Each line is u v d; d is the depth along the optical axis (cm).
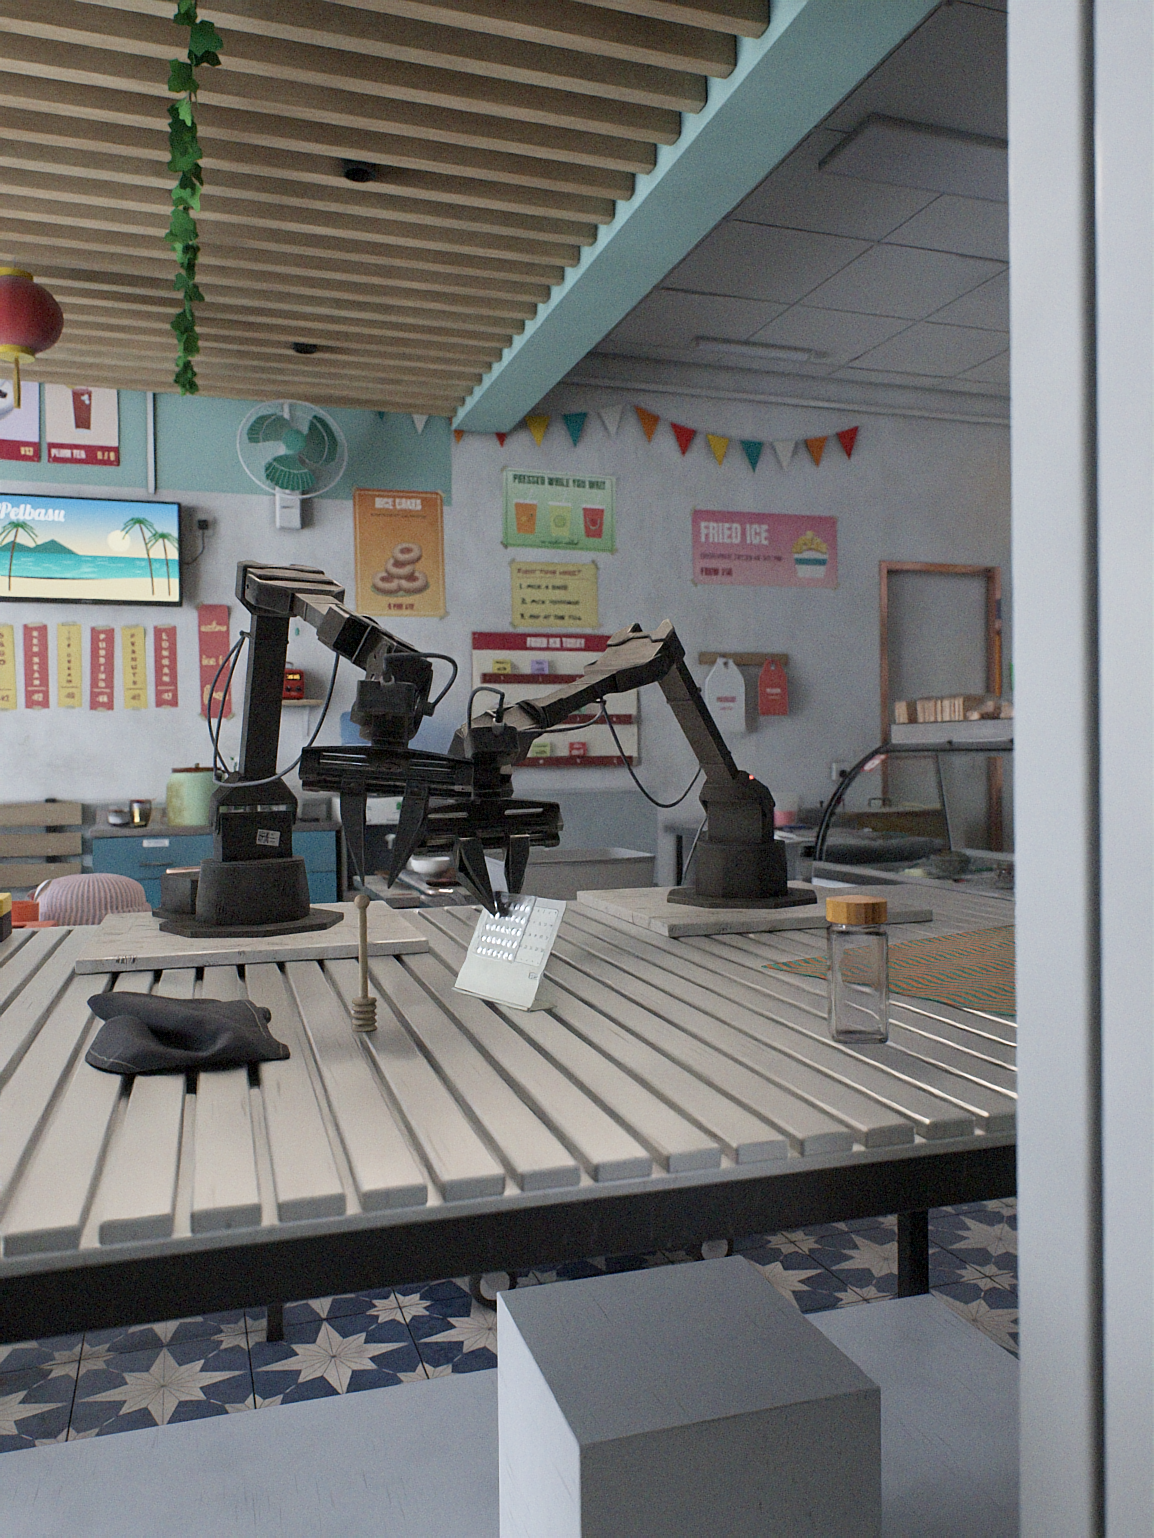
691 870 560.7
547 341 410.0
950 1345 173.1
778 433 574.5
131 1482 142.6
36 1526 134.6
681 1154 64.8
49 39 250.6
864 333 522.6
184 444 484.6
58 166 293.2
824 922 146.2
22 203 317.0
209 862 139.1
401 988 111.5
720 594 564.8
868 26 234.0
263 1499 139.1
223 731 490.3
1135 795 47.8
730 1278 130.6
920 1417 154.5
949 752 416.2
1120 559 48.3
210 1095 76.8
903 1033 91.3
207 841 447.6
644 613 552.0
